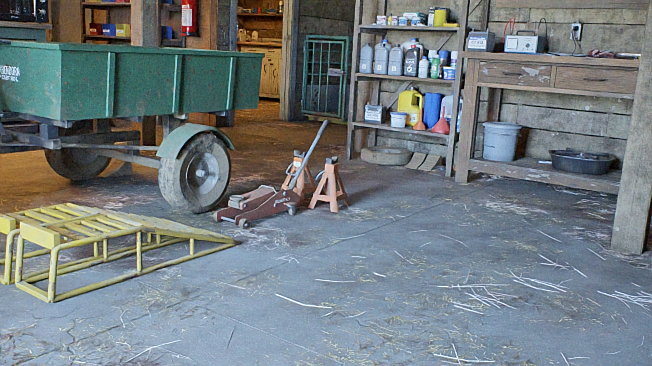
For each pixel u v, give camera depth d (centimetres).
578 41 414.2
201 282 220.6
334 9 756.9
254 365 165.3
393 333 188.9
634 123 275.3
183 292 210.9
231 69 323.3
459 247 278.4
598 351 184.7
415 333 189.8
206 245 261.4
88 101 261.6
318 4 729.7
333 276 233.8
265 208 301.2
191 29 610.4
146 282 217.8
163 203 325.1
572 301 221.9
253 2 1033.9
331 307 205.5
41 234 197.1
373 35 504.2
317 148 534.1
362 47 511.9
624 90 356.1
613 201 390.8
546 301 220.5
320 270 239.4
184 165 292.9
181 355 168.1
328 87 762.8
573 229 319.7
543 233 309.0
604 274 253.3
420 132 448.0
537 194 399.5
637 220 280.1
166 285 216.1
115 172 380.3
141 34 464.3
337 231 292.4
